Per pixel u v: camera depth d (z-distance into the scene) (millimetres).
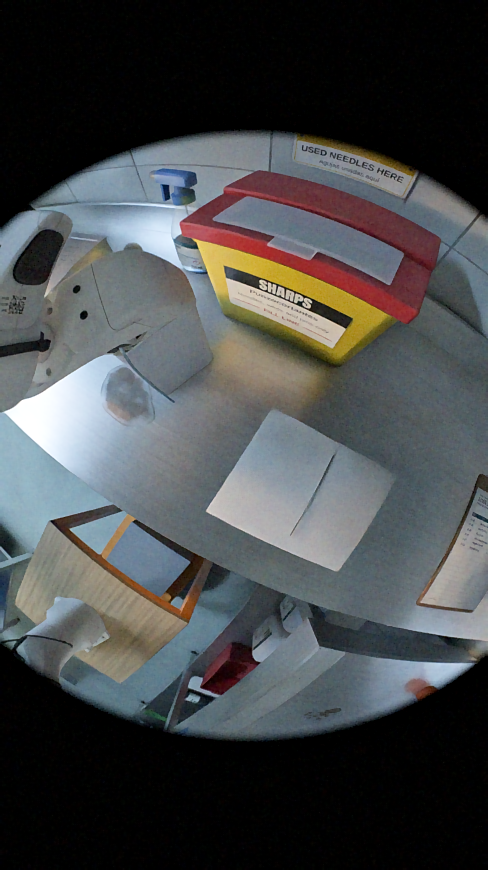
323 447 418
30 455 1337
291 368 439
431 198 175
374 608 385
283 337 426
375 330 275
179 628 507
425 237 203
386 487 410
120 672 477
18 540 1264
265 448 418
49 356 144
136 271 119
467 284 278
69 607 468
